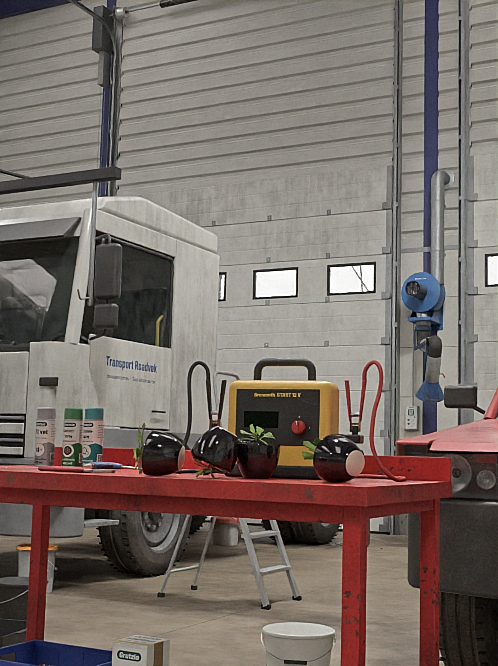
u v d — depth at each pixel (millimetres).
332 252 12453
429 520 2757
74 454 3266
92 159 14532
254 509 2384
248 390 2728
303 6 13180
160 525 7594
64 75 14955
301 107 12976
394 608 6190
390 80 12462
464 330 11553
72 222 6832
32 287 9268
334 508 2289
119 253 6560
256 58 13389
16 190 5551
